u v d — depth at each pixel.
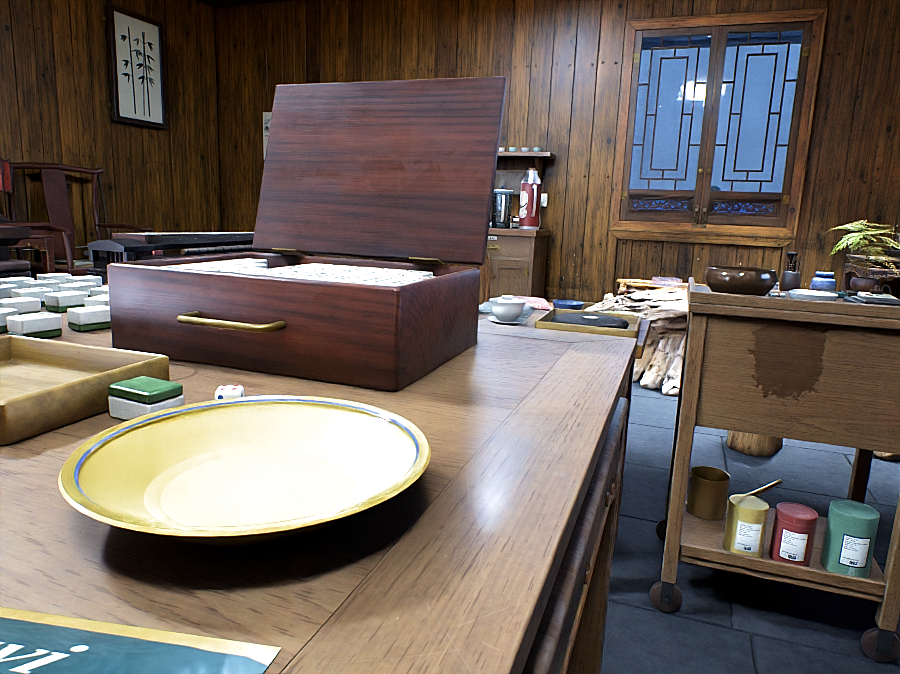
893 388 1.194
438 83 0.637
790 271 2.862
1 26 3.493
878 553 1.720
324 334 0.455
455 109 0.628
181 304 0.497
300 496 0.267
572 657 0.716
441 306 0.510
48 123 3.813
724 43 3.801
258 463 0.299
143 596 0.206
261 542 0.225
